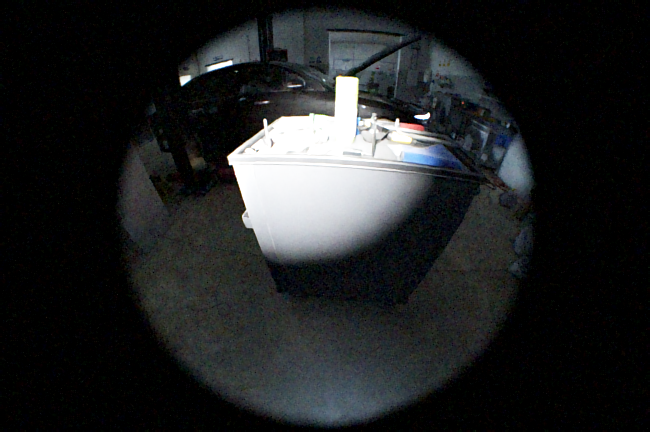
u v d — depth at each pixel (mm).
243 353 847
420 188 467
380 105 1898
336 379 768
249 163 473
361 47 8027
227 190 2074
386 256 670
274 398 682
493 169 2663
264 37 2978
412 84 5670
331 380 765
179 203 1898
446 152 480
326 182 494
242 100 1978
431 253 634
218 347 852
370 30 4691
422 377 736
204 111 2062
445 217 517
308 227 616
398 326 976
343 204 536
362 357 854
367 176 467
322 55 5507
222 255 1366
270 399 676
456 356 790
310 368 812
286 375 778
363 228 589
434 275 1229
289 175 493
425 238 586
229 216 1721
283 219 606
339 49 8249
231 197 1963
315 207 556
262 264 1320
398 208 520
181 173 1936
